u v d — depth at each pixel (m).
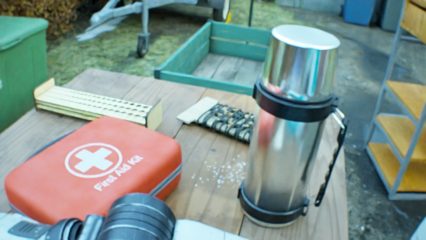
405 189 1.782
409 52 4.179
